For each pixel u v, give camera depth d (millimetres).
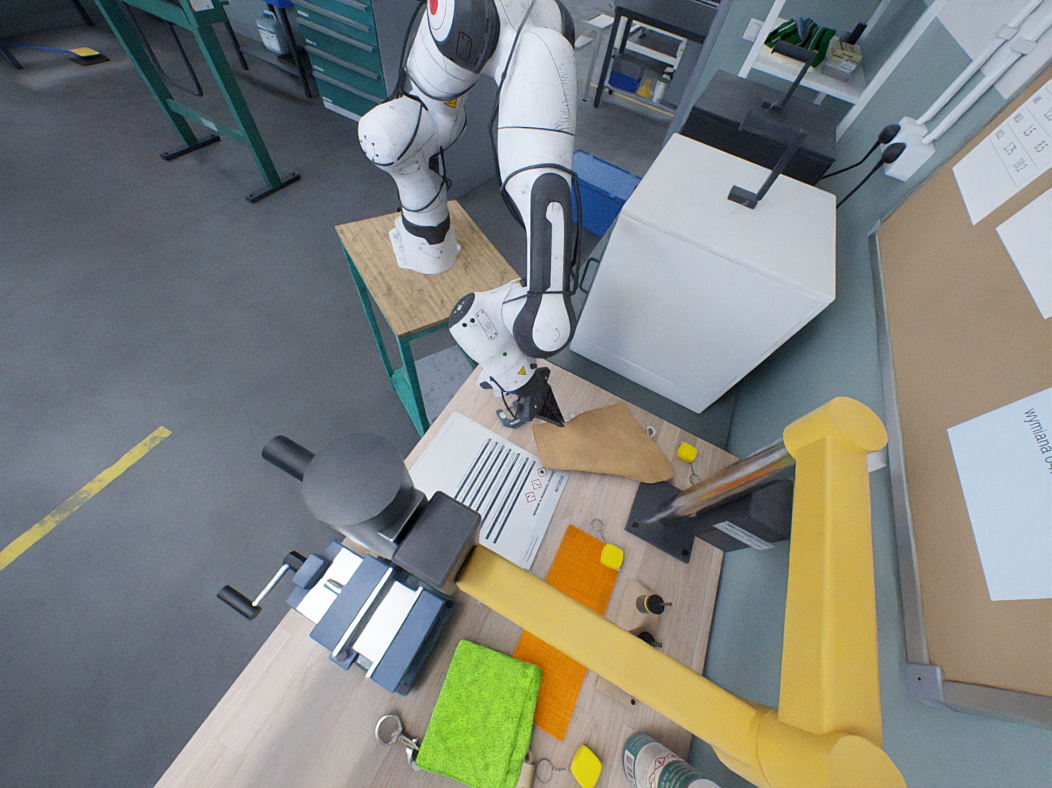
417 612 538
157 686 1139
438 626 586
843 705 257
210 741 509
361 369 1843
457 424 816
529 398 700
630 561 720
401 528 267
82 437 1485
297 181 2562
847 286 824
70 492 1378
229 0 3463
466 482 750
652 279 784
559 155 490
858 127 1242
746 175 853
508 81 465
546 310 526
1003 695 289
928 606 370
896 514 443
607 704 596
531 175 483
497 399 870
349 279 2151
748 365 833
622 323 913
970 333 471
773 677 514
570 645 310
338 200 2519
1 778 1001
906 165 792
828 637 281
